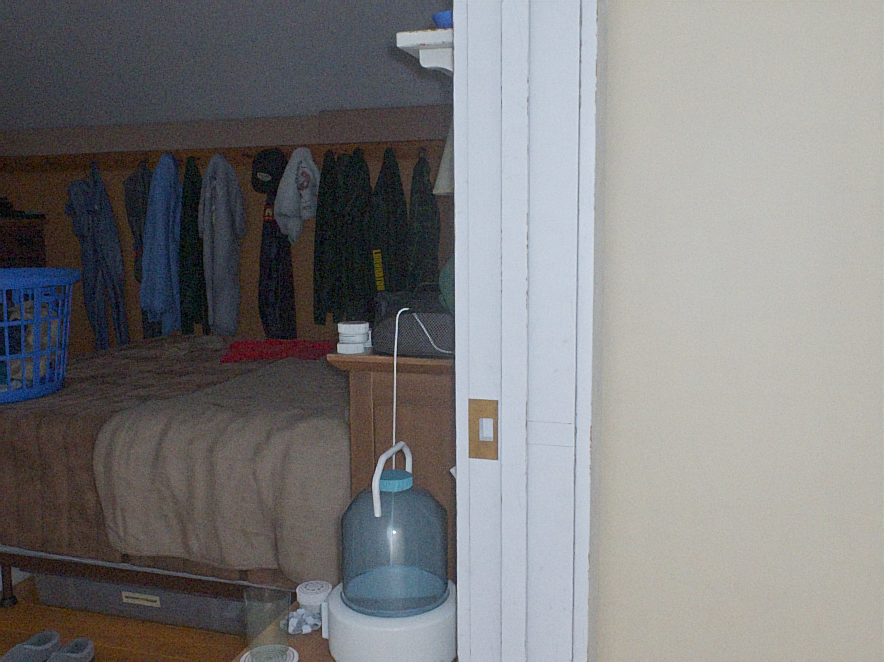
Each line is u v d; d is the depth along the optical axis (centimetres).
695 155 103.2
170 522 216.2
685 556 110.1
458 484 97.3
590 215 88.8
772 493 105.7
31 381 273.9
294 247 429.5
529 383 92.6
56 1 392.4
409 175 406.2
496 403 94.0
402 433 151.6
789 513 105.4
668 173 104.4
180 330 452.9
